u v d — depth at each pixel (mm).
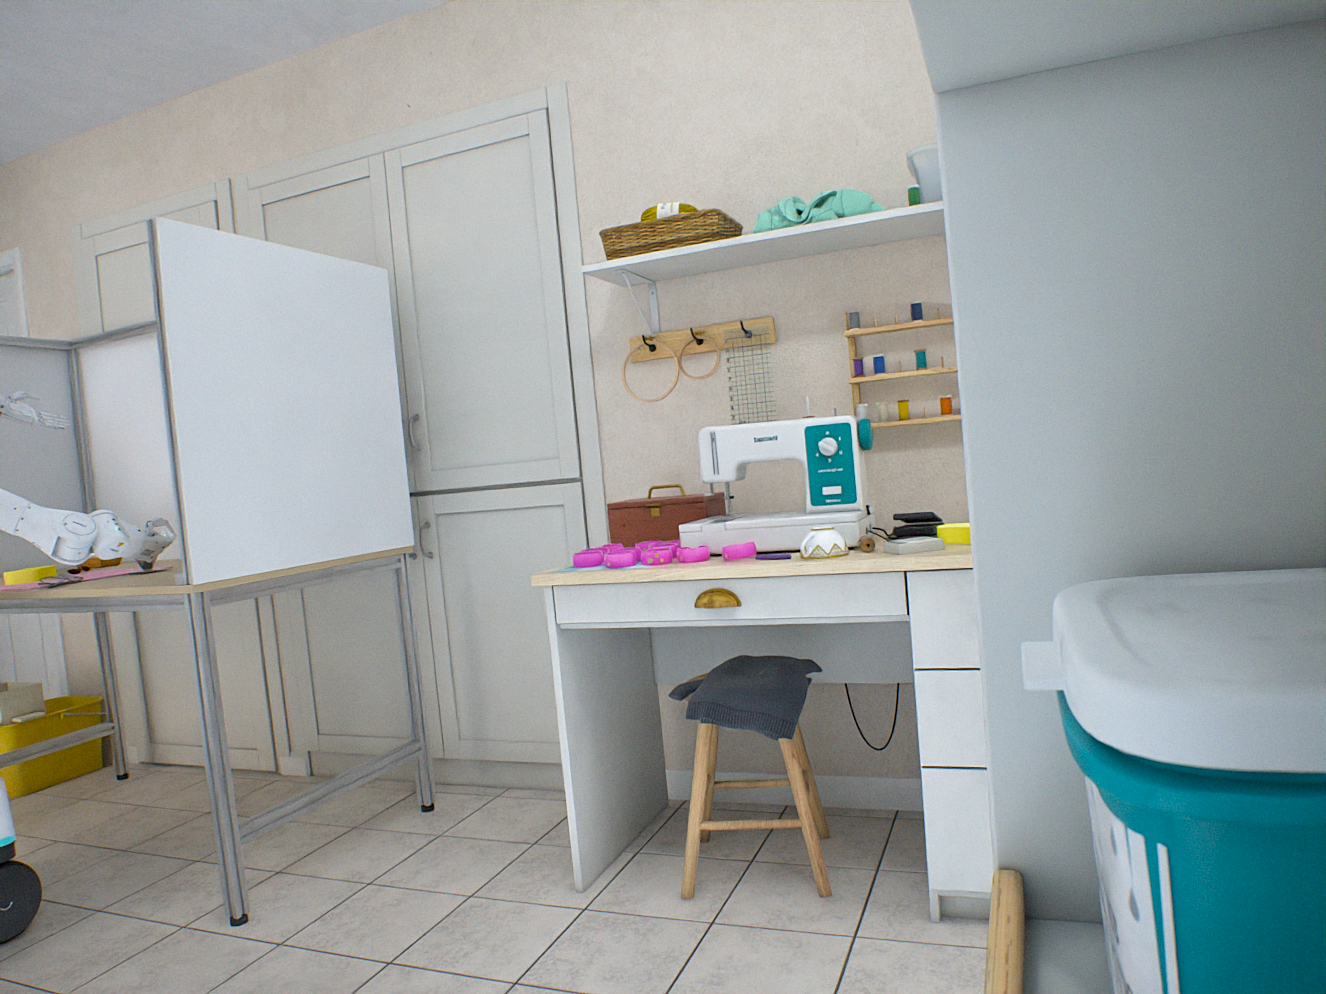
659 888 2071
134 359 3111
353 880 2247
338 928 1998
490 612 2804
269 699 3176
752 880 2068
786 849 2216
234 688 3227
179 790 3083
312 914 2075
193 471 2000
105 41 2696
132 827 2742
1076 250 289
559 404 2655
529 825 2522
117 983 1812
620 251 2315
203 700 2027
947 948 1701
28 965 1905
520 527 2743
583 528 2657
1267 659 175
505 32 2654
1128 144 281
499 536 2772
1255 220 270
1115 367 287
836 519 1948
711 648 2486
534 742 2782
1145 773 161
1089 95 284
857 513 1950
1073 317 291
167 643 3337
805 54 2342
